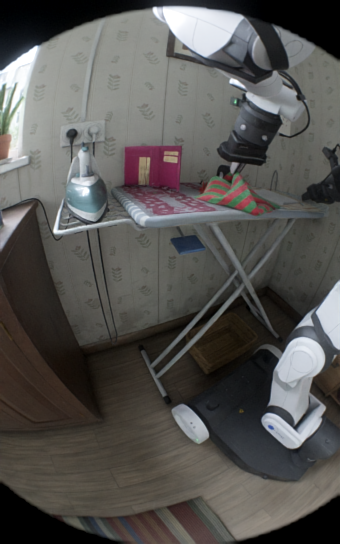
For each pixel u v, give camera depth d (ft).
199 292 3.865
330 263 3.212
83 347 3.224
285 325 4.193
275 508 0.933
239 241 3.611
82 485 1.301
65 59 0.800
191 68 1.480
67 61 0.839
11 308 0.865
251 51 0.179
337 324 1.055
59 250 2.212
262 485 1.416
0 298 0.797
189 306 3.960
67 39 0.535
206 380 3.114
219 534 0.665
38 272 1.654
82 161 1.154
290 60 0.191
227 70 0.340
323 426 1.296
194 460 1.931
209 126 2.139
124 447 2.029
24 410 1.385
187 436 2.271
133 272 2.934
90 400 2.211
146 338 3.802
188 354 3.557
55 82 0.988
